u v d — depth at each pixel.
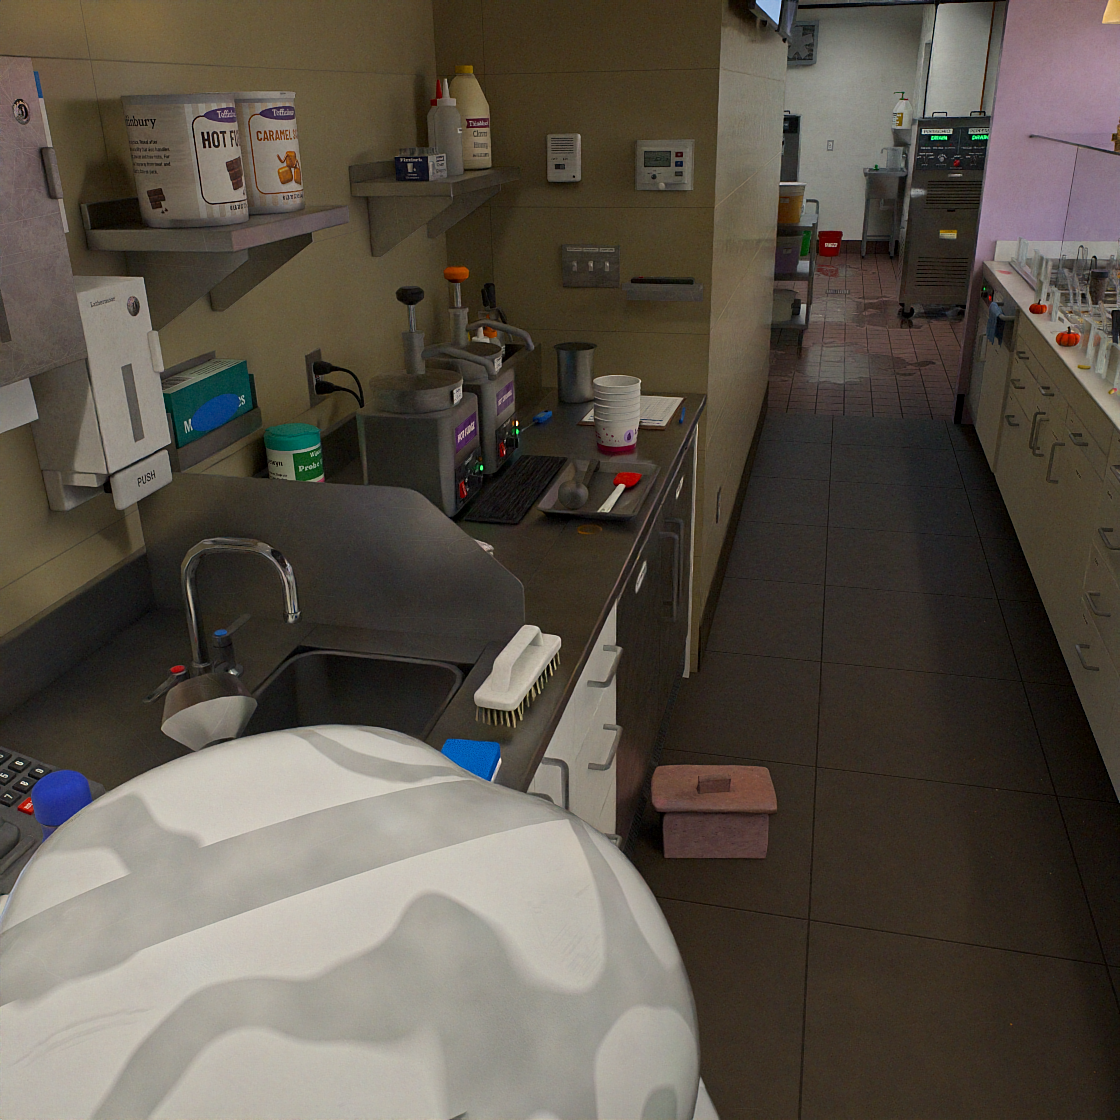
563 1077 0.194
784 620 3.688
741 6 3.074
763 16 3.001
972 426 5.788
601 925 0.217
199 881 0.198
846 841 2.590
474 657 1.595
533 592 1.802
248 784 0.216
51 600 1.562
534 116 2.835
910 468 5.159
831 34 11.394
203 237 1.525
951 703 3.167
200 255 1.633
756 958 2.244
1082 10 4.981
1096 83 5.079
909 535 4.377
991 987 2.160
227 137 1.552
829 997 2.144
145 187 1.547
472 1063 0.187
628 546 1.980
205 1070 0.175
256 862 0.202
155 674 1.565
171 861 0.203
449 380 2.079
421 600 1.645
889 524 4.493
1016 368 4.406
